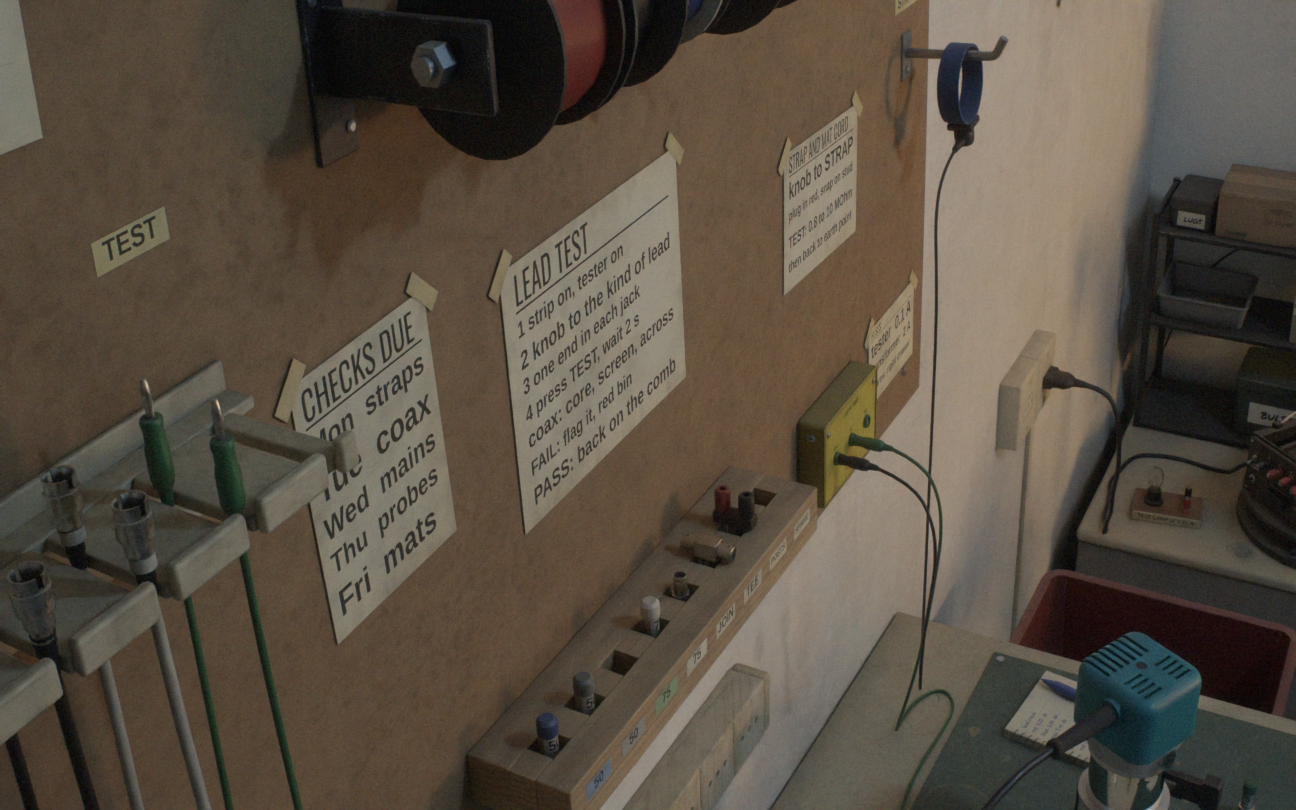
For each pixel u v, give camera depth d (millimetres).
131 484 582
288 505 558
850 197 1269
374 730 792
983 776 1424
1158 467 2476
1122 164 2385
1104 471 2704
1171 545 2279
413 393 771
